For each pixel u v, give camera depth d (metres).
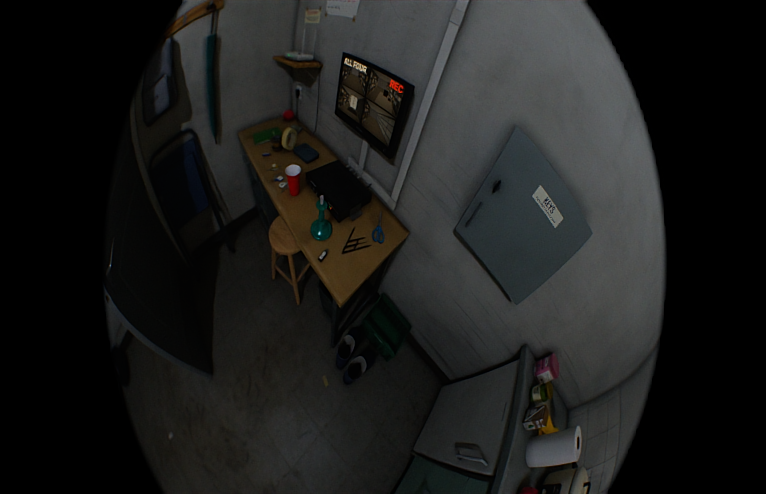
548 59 0.238
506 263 0.554
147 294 0.318
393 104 0.602
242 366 0.901
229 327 0.969
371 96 0.643
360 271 0.712
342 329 1.154
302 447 0.828
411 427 1.098
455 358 1.106
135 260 0.243
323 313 1.301
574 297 0.442
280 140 0.884
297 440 0.837
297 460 0.776
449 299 0.936
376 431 1.024
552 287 0.509
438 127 0.600
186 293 0.799
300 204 0.771
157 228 0.519
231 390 0.796
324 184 0.812
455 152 0.601
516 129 0.366
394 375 1.254
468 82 0.452
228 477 0.512
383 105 0.630
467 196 0.644
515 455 0.398
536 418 0.418
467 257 0.757
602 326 0.348
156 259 0.465
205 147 0.726
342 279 0.668
